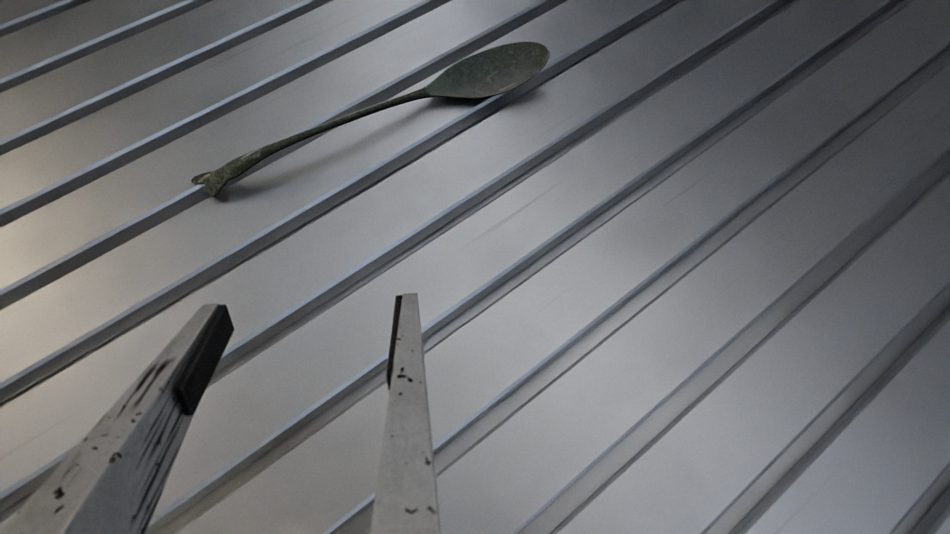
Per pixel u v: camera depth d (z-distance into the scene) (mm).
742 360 252
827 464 231
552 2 366
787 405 242
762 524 220
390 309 260
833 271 286
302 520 219
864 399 247
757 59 338
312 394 241
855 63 337
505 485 226
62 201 285
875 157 305
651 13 366
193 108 314
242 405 239
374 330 255
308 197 288
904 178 298
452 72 322
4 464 227
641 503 223
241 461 230
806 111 319
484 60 323
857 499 225
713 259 274
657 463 230
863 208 289
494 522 219
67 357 254
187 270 268
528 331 256
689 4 360
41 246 273
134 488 113
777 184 310
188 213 283
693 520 221
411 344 136
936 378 248
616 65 334
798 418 239
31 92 318
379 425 236
